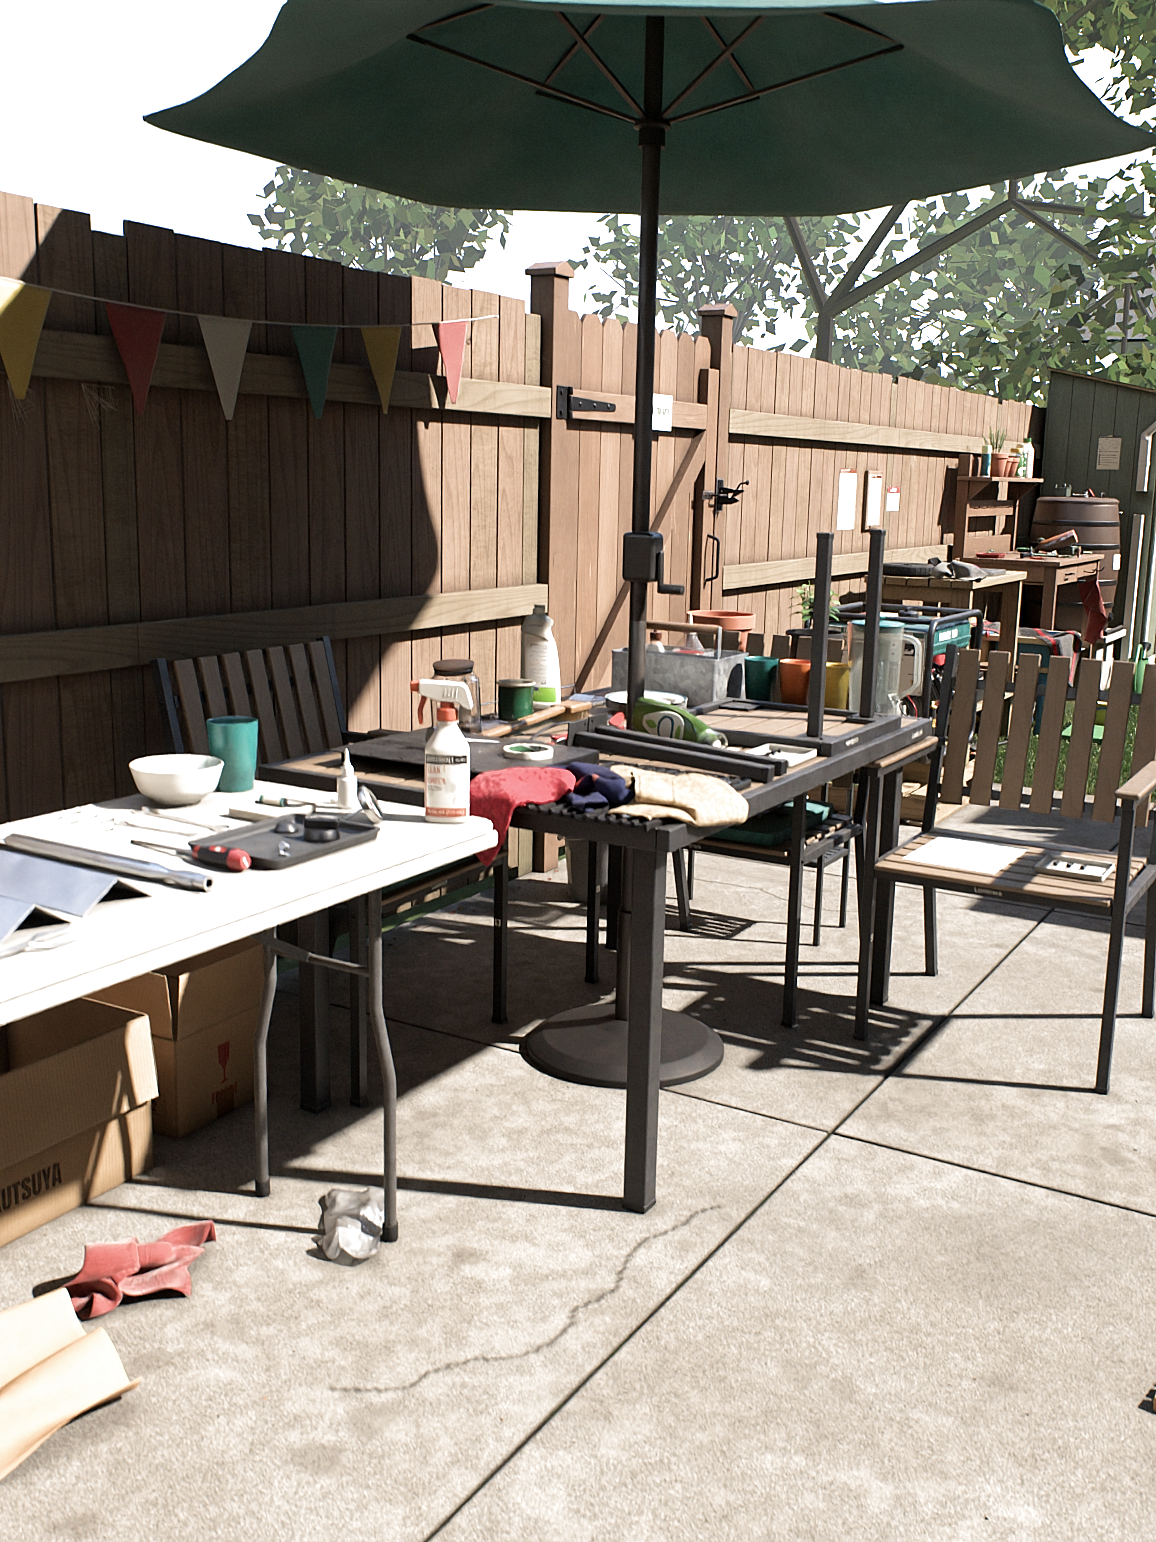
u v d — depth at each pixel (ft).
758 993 12.237
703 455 17.857
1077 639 25.476
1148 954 11.634
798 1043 11.174
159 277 10.418
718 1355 7.184
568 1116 9.814
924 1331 7.427
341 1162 9.090
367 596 12.839
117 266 10.084
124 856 6.534
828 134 10.969
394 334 12.365
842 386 21.829
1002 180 10.798
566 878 15.577
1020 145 10.137
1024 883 10.498
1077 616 29.842
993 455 26.910
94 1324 7.322
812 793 18.996
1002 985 12.569
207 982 9.371
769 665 12.037
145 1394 6.780
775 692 12.795
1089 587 28.818
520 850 15.525
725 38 10.378
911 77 9.877
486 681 14.600
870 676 11.067
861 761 10.376
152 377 10.302
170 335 10.568
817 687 10.169
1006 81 8.453
